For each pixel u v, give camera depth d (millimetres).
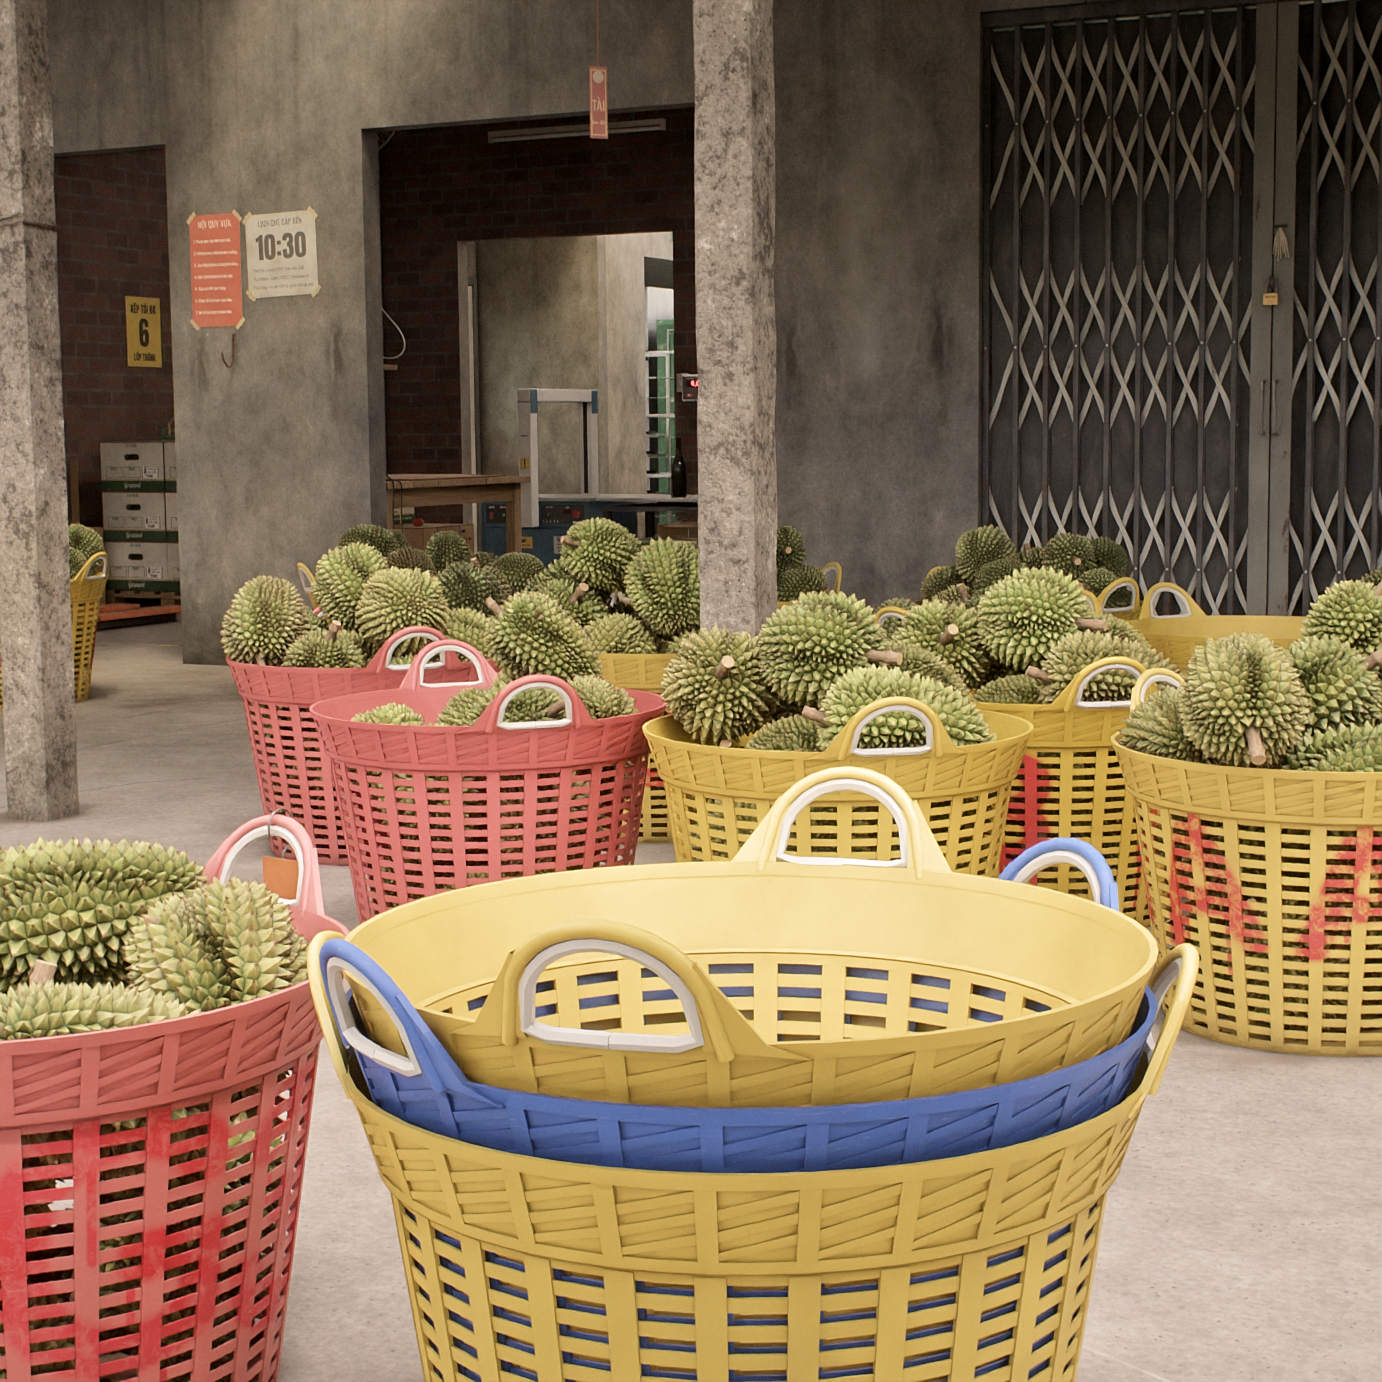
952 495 8547
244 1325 2337
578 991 2302
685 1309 1743
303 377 9780
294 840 2677
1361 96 7858
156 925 2439
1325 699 3756
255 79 9732
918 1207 1721
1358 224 7905
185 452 10097
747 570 5120
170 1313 2334
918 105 8450
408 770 4311
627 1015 2323
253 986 2367
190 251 9971
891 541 8673
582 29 9027
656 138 14559
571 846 4401
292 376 9804
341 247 9628
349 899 5057
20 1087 2096
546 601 4594
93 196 12983
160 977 2391
